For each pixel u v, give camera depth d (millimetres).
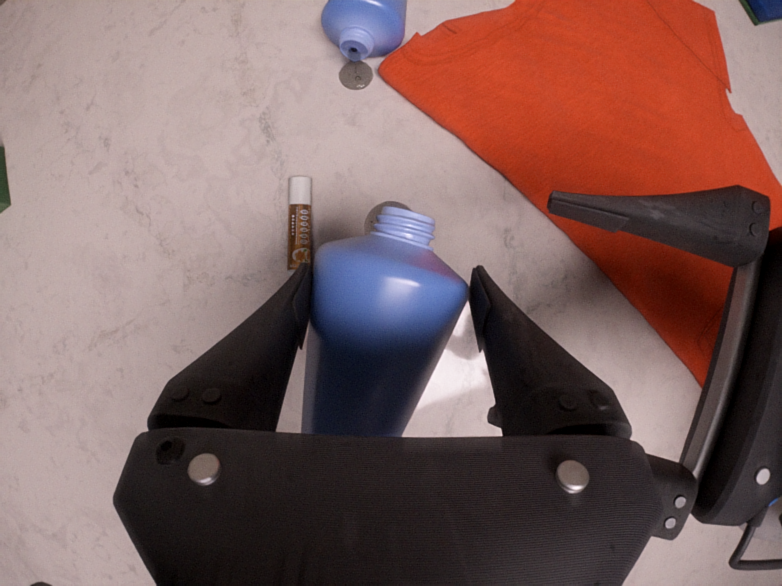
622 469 59
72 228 267
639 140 270
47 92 258
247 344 98
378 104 268
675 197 110
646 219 115
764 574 311
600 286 281
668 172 272
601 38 265
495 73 265
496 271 278
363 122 269
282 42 263
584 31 263
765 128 276
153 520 51
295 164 270
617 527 50
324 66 265
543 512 52
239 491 55
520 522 51
